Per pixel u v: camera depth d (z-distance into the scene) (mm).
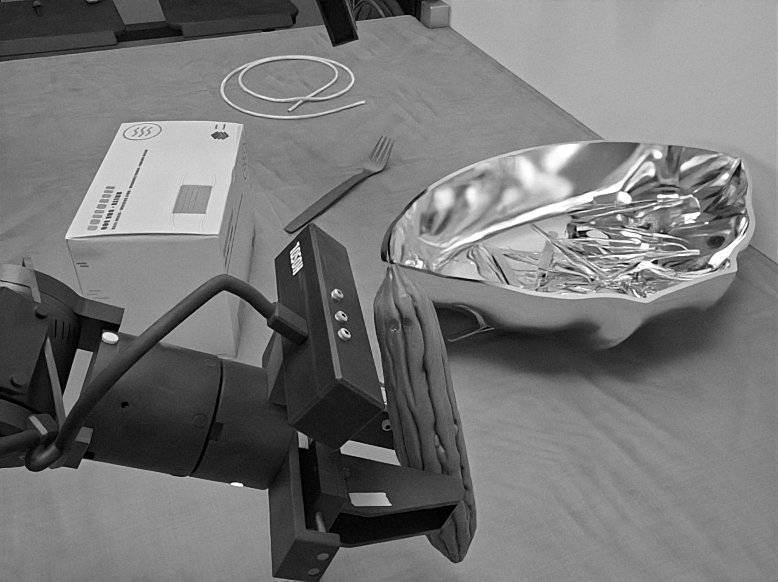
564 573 491
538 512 527
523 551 503
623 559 500
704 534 516
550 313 576
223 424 332
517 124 1009
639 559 500
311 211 819
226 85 1090
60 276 728
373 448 569
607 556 501
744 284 739
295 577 316
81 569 487
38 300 318
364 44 1229
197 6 2576
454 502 368
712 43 779
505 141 969
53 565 489
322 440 293
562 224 797
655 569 495
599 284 695
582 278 733
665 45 840
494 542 508
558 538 511
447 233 731
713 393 621
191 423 326
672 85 844
